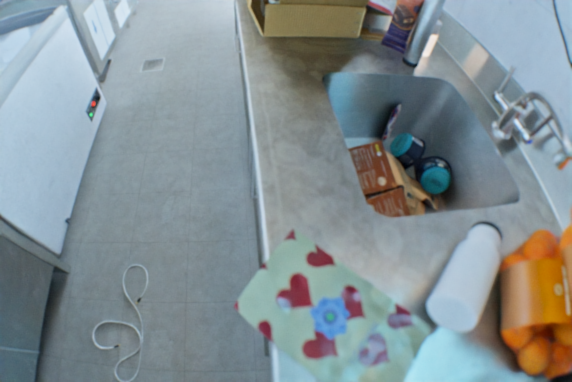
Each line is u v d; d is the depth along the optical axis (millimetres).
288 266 387
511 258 313
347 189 453
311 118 551
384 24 740
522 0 387
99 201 1530
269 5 668
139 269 1298
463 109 585
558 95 357
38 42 1107
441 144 691
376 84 664
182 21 2732
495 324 297
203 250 1338
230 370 1029
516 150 477
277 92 602
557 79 351
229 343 1093
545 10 330
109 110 1973
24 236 1047
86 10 1681
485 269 279
